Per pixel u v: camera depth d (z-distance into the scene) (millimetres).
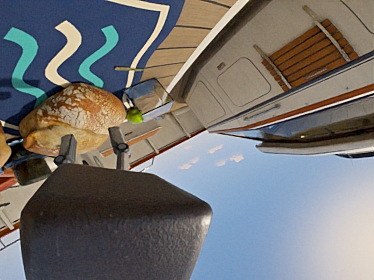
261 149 3099
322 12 531
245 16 859
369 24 402
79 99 171
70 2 71
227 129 1901
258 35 901
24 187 1224
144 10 118
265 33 857
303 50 758
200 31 203
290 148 2322
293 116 1155
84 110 179
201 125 3717
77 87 171
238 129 1642
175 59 264
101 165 2063
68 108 166
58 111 162
